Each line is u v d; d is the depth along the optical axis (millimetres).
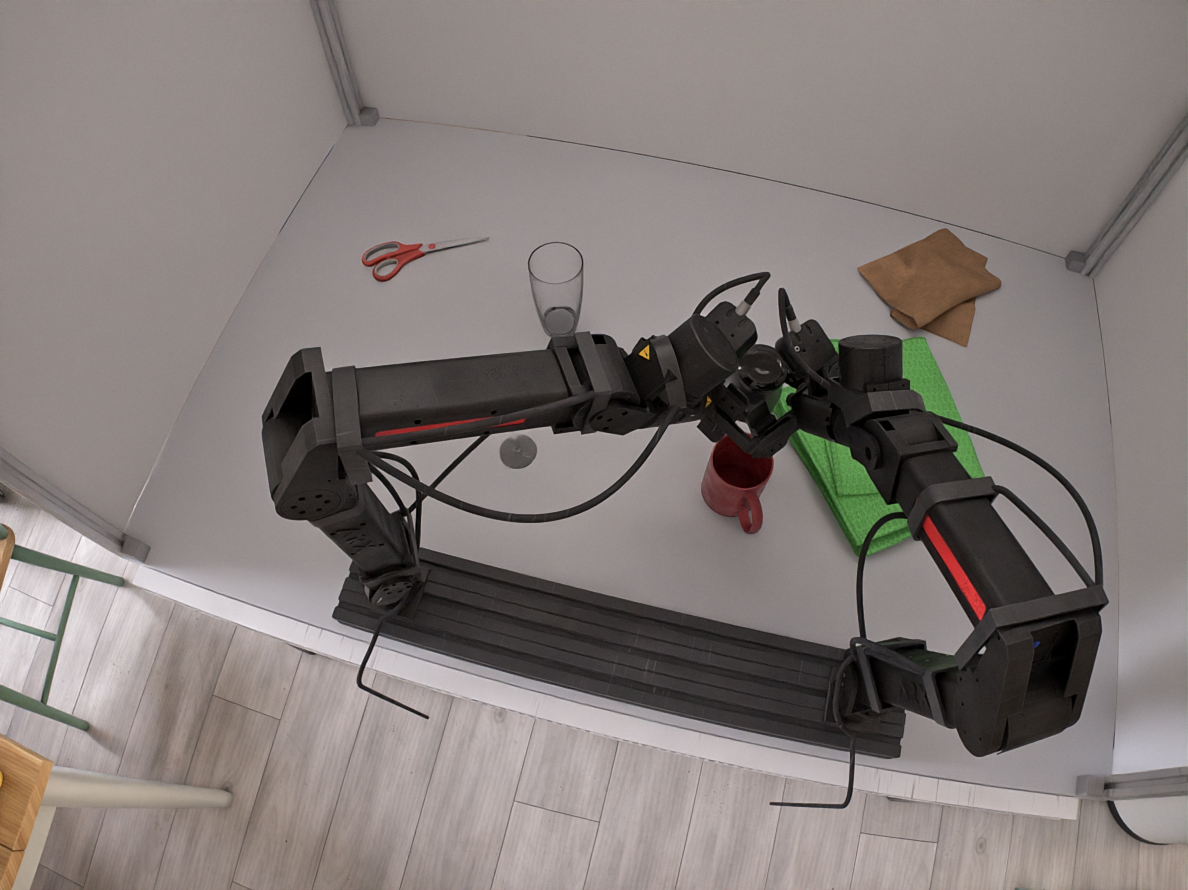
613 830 1502
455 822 1507
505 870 1463
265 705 1608
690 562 971
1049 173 1064
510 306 1149
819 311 1146
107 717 1577
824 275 1178
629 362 655
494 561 972
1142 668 834
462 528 992
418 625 901
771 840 1487
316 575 962
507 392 572
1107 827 1451
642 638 888
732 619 938
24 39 602
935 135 1081
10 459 711
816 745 861
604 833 1499
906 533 958
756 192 1257
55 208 722
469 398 558
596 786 1543
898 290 1159
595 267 1182
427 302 1154
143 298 926
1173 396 893
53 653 1466
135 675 1626
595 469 1029
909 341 1071
